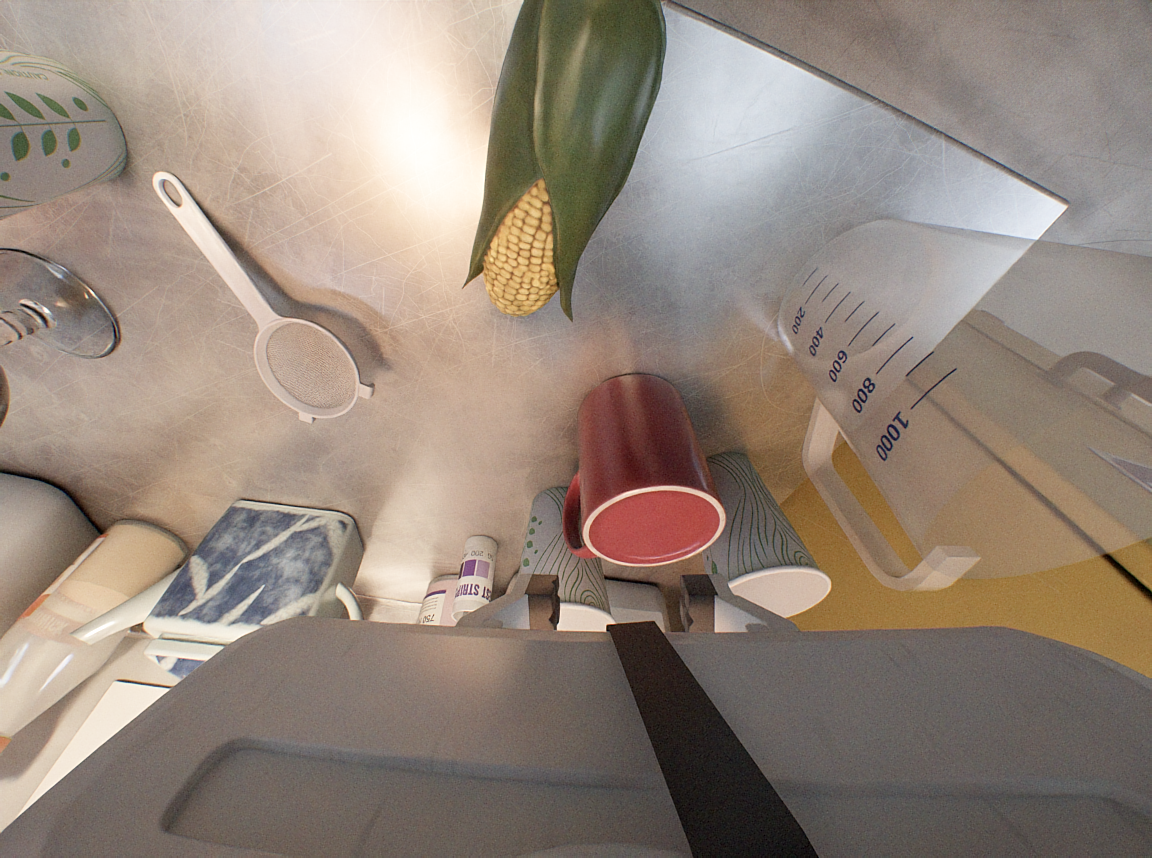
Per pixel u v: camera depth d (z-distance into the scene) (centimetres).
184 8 14.9
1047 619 21.8
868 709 6.5
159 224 20.4
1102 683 6.3
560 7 11.5
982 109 84.2
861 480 36.2
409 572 44.1
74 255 21.3
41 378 26.9
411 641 9.1
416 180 19.4
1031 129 86.3
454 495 35.2
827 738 6.0
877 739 5.9
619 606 41.8
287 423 29.7
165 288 22.7
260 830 5.2
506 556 41.7
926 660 7.5
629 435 22.4
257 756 6.4
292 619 10.1
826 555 38.0
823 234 21.1
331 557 33.5
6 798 28.3
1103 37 75.2
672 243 21.5
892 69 80.2
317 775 6.0
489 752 6.2
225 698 7.3
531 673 8.0
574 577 27.1
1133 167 90.6
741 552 24.5
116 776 5.7
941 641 7.9
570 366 26.6
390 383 27.4
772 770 5.6
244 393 27.9
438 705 7.2
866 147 18.4
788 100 17.3
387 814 5.4
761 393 28.1
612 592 42.9
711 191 19.8
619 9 11.6
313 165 18.8
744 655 8.1
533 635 9.3
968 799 5.1
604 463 21.9
